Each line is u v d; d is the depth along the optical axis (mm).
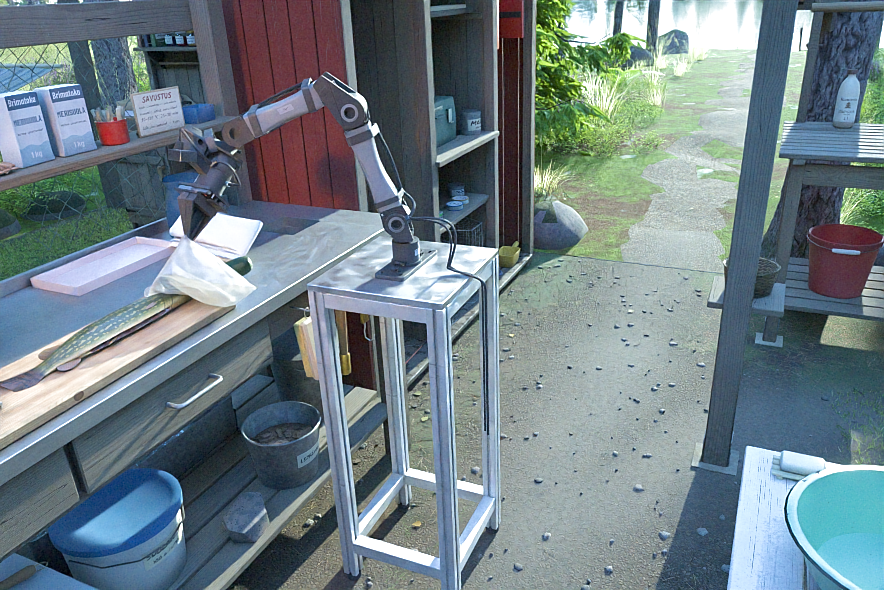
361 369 2559
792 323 3254
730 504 2164
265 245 1932
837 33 3315
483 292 1604
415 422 2642
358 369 2566
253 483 2001
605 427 2562
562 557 1994
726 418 2249
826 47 3373
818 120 3481
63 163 1636
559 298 3619
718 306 2202
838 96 3106
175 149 1458
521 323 3373
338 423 1725
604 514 2147
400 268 1627
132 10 1915
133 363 1306
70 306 1600
